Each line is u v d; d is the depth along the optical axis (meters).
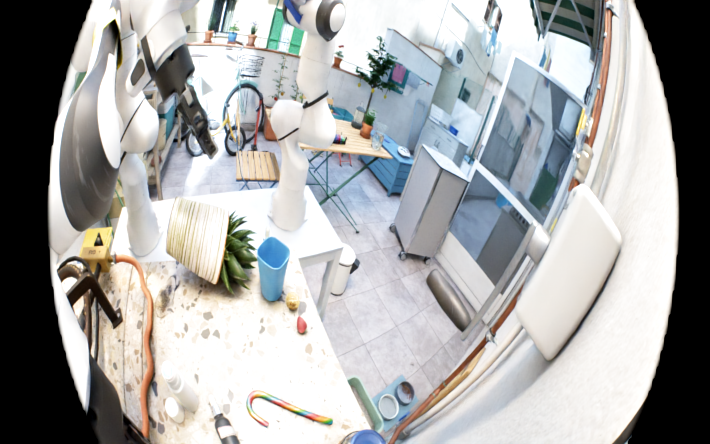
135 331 0.195
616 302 0.055
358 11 6.661
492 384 0.286
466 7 4.948
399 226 2.367
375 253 2.137
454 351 1.590
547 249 0.155
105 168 0.057
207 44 1.901
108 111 0.053
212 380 0.256
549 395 0.094
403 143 5.087
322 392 0.342
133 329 0.193
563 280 0.123
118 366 0.119
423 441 0.361
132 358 0.159
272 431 0.253
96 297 0.106
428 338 1.614
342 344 1.333
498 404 0.192
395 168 2.996
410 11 4.770
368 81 3.377
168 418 0.154
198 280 0.367
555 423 0.061
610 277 0.078
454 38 5.422
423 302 1.897
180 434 0.153
